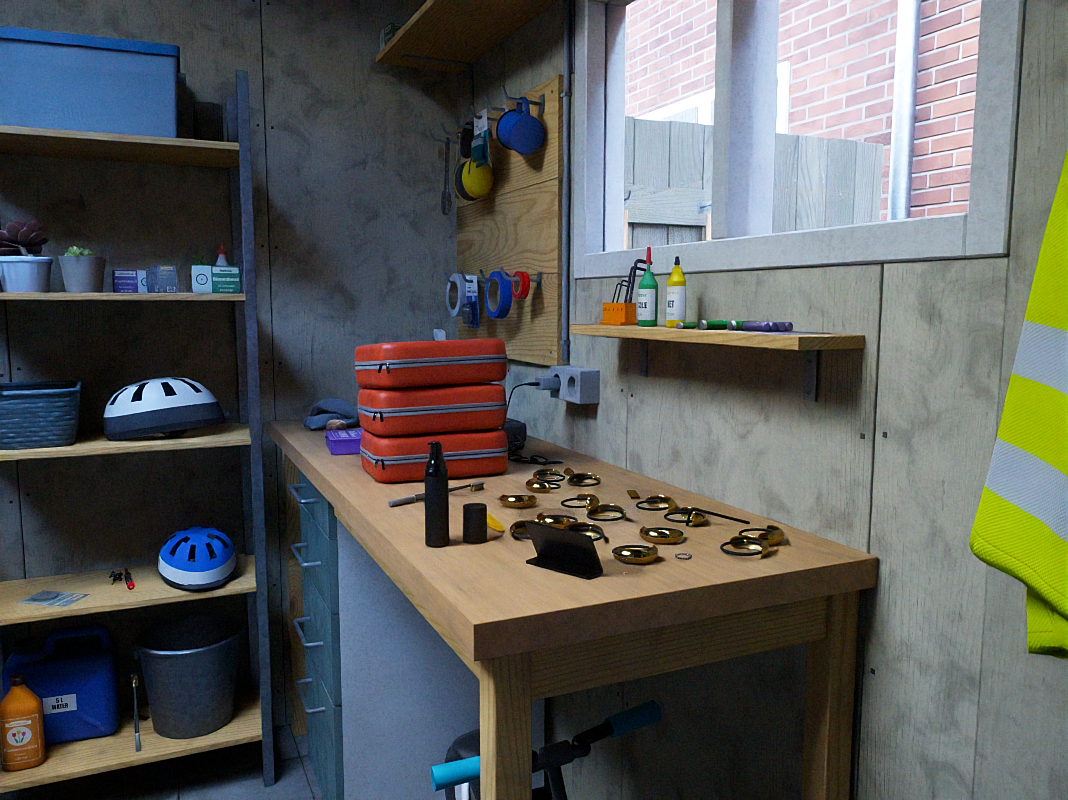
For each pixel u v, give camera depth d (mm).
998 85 886
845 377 1109
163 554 2032
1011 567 767
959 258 947
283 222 2249
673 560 1053
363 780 1808
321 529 1806
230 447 2255
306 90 2237
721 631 1013
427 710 1853
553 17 1830
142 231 2112
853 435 1102
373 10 2287
